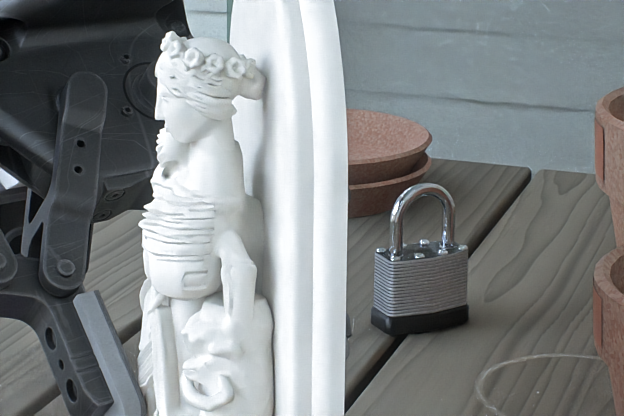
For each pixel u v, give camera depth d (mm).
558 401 615
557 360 655
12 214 512
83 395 415
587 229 828
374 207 845
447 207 679
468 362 652
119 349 420
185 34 491
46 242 426
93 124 446
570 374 641
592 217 849
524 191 896
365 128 926
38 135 445
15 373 636
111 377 415
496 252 790
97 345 418
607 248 798
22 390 620
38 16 452
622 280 505
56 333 421
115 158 452
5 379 630
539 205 869
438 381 632
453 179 918
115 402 415
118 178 450
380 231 821
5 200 508
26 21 452
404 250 682
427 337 678
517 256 784
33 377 632
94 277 748
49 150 444
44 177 449
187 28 494
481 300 723
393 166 838
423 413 603
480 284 744
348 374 638
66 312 423
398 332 676
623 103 626
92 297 425
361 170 828
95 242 799
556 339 677
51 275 421
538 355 658
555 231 824
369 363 651
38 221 441
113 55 471
